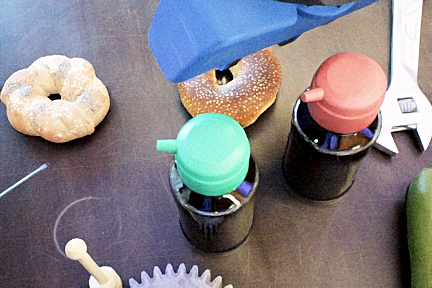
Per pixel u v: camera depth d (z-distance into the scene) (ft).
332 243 1.414
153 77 1.677
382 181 1.491
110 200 1.489
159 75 1.680
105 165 1.540
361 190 1.480
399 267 1.382
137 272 1.394
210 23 0.959
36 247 1.435
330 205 1.462
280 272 1.382
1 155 1.565
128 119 1.609
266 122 1.589
